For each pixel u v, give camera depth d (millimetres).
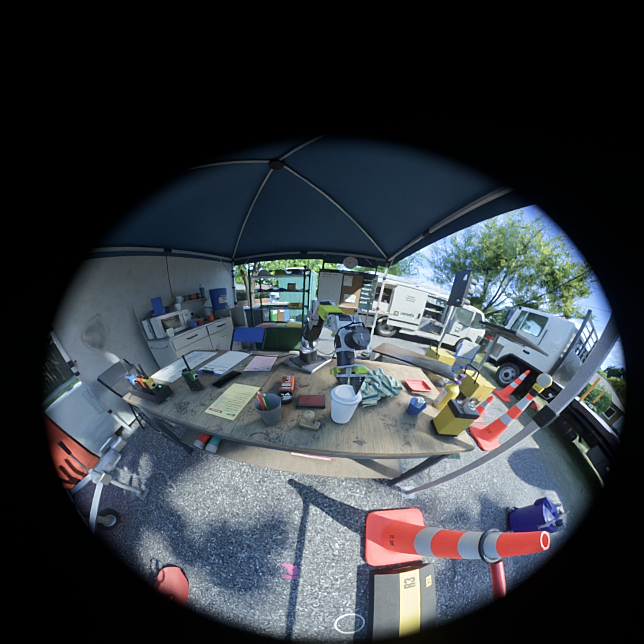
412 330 4112
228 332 1846
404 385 736
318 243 1599
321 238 1466
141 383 371
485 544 135
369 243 1503
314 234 1370
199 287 1361
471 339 3960
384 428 489
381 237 1240
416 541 353
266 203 697
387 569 380
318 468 835
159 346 987
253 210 776
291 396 560
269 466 800
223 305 1791
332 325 392
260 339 1313
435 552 247
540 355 1486
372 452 407
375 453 407
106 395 551
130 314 649
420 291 3238
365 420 514
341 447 415
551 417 173
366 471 839
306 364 765
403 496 827
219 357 814
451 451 413
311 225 1170
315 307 470
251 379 653
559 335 976
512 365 2294
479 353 5554
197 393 526
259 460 821
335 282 2149
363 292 2242
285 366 781
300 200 715
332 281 2138
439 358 2355
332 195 647
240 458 805
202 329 1342
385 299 3670
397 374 830
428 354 2701
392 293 3430
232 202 511
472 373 1831
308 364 770
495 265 3784
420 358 1988
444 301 3606
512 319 2074
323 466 850
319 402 553
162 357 1088
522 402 845
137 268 464
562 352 990
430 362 1916
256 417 472
